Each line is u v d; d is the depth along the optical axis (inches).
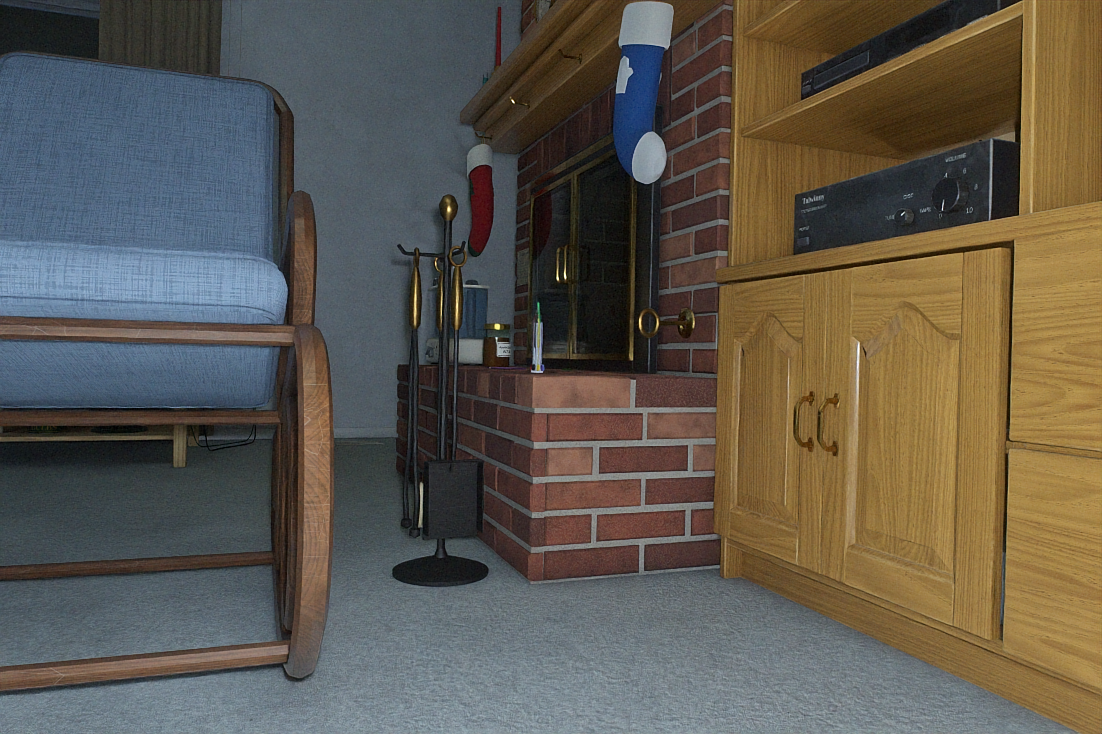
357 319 157.74
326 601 27.36
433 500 58.67
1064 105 38.27
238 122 60.82
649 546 62.05
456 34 164.03
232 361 38.91
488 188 110.12
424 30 161.64
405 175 160.71
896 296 44.31
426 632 48.00
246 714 36.46
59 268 29.19
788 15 57.18
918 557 42.81
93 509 81.79
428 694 39.19
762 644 47.20
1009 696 39.69
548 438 58.92
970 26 41.39
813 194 56.49
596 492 60.34
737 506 59.02
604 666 43.32
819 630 49.88
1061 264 35.12
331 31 155.11
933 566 41.91
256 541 69.91
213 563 53.65
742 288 58.43
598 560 60.44
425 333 162.65
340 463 120.82
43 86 56.75
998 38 41.54
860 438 47.16
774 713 37.88
